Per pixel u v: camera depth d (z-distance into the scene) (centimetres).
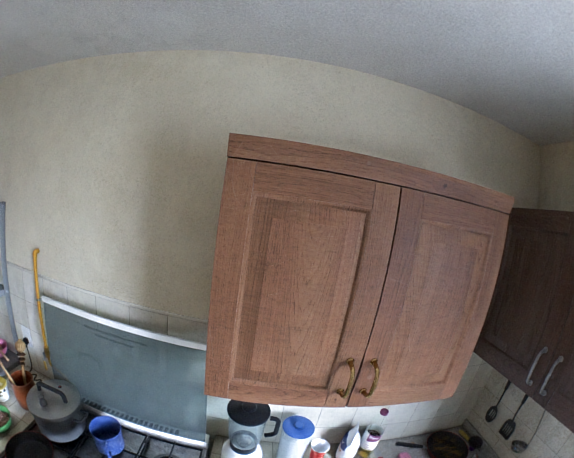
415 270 53.4
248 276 53.3
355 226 52.2
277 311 53.4
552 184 73.2
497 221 51.8
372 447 81.6
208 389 55.2
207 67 77.5
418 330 54.3
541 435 45.1
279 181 50.8
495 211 51.6
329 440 92.1
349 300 53.9
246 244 52.0
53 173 80.1
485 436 75.0
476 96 68.0
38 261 83.5
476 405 91.1
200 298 84.8
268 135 80.0
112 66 76.6
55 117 77.9
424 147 80.4
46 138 78.7
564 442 32.4
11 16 36.5
